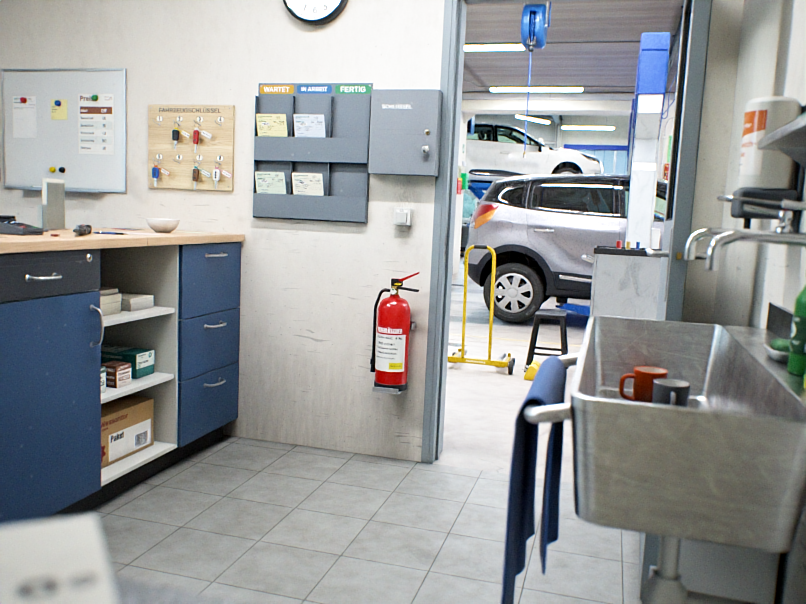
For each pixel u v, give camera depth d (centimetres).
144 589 44.6
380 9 320.6
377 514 276.9
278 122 333.7
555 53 1013.7
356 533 259.8
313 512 276.0
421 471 325.3
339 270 338.8
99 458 260.6
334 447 349.1
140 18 352.7
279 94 337.1
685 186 205.9
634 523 108.3
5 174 382.1
